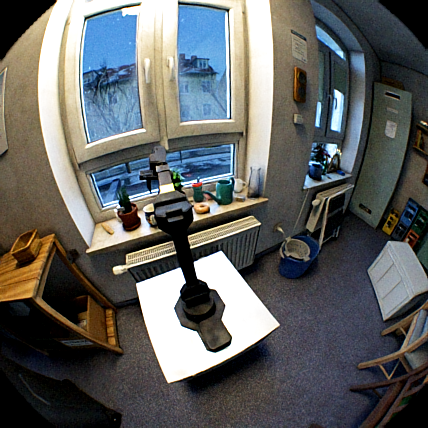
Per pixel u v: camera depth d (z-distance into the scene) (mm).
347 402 281
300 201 1283
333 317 877
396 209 1489
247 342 476
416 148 852
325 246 1488
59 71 287
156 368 670
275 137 829
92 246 690
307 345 755
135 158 786
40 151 345
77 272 652
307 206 1387
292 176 1068
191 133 826
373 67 761
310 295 1072
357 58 735
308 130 903
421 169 904
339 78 961
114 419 239
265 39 500
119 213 778
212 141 927
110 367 596
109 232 766
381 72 824
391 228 1479
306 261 1038
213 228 940
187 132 813
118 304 977
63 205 511
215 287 682
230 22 484
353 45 615
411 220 1100
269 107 730
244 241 1001
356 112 1174
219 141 945
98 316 745
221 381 629
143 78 549
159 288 670
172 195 453
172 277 723
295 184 1130
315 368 602
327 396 396
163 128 763
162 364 397
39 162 362
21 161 295
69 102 422
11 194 307
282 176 1022
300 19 382
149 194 954
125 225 791
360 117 1156
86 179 695
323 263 1314
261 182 1018
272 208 1151
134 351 741
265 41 509
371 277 1051
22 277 283
